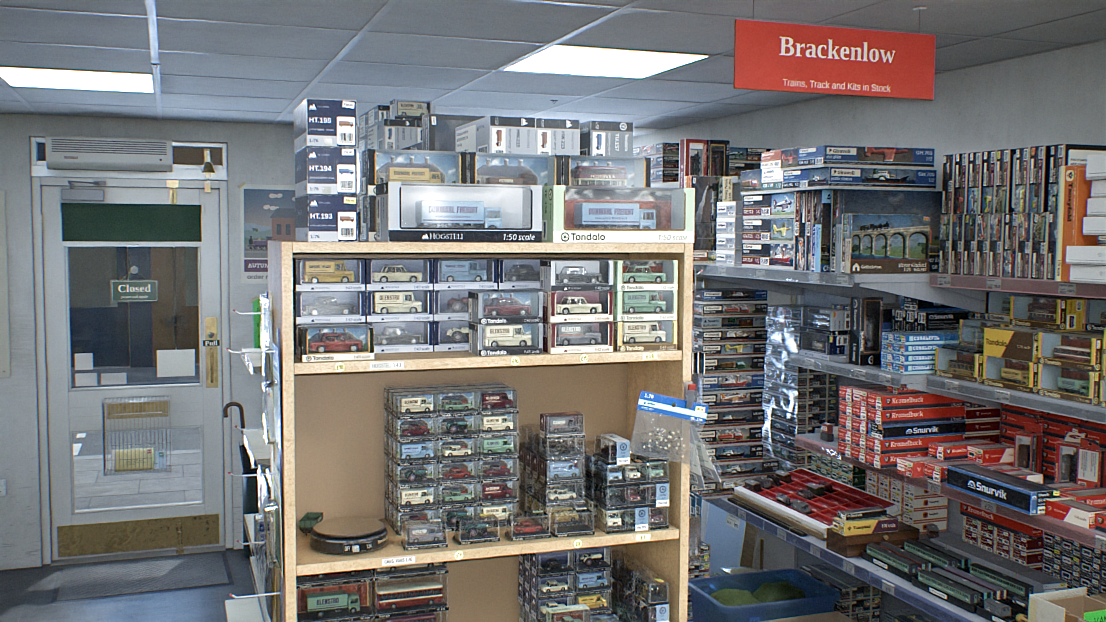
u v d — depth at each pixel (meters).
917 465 3.417
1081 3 2.805
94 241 5.798
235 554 6.075
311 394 2.191
